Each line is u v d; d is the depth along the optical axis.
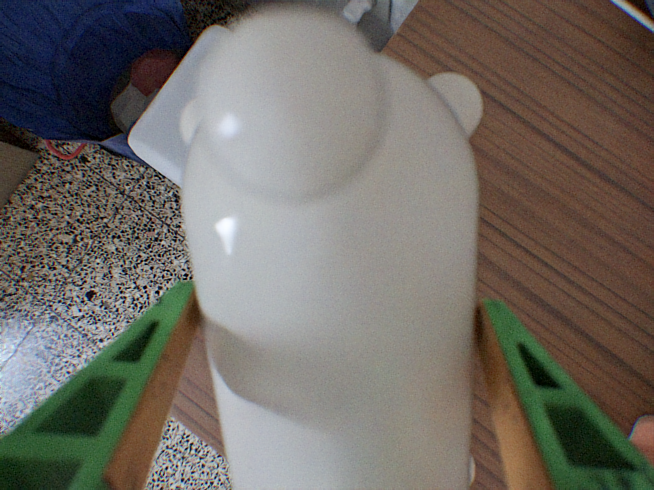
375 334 0.075
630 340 0.264
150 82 0.974
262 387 0.081
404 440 0.083
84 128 0.875
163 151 0.627
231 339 0.082
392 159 0.069
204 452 1.075
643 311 0.264
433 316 0.078
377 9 0.686
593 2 0.273
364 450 0.082
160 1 0.794
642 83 0.270
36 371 1.108
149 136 0.629
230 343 0.082
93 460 0.064
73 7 0.803
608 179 0.268
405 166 0.070
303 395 0.079
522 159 0.272
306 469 0.084
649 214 0.266
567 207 0.269
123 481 0.067
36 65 0.794
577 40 0.273
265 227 0.070
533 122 0.272
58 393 0.073
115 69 0.995
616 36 0.272
